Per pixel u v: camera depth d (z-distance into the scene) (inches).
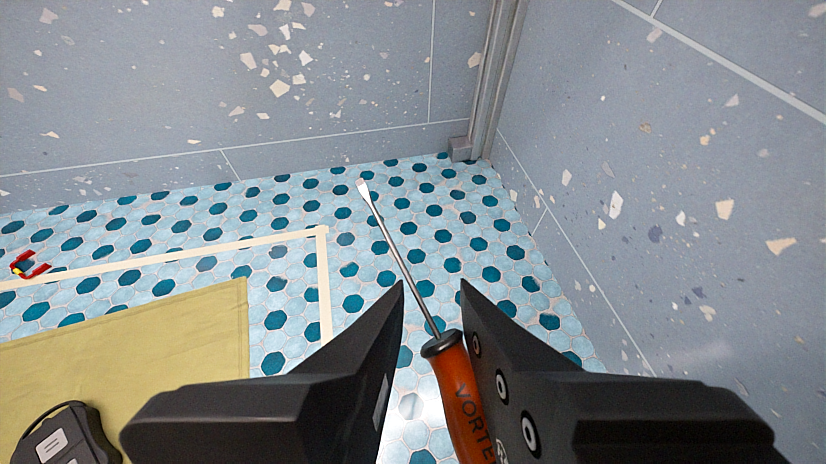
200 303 16.83
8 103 15.58
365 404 2.99
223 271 18.08
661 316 11.67
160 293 17.16
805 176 7.21
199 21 14.80
